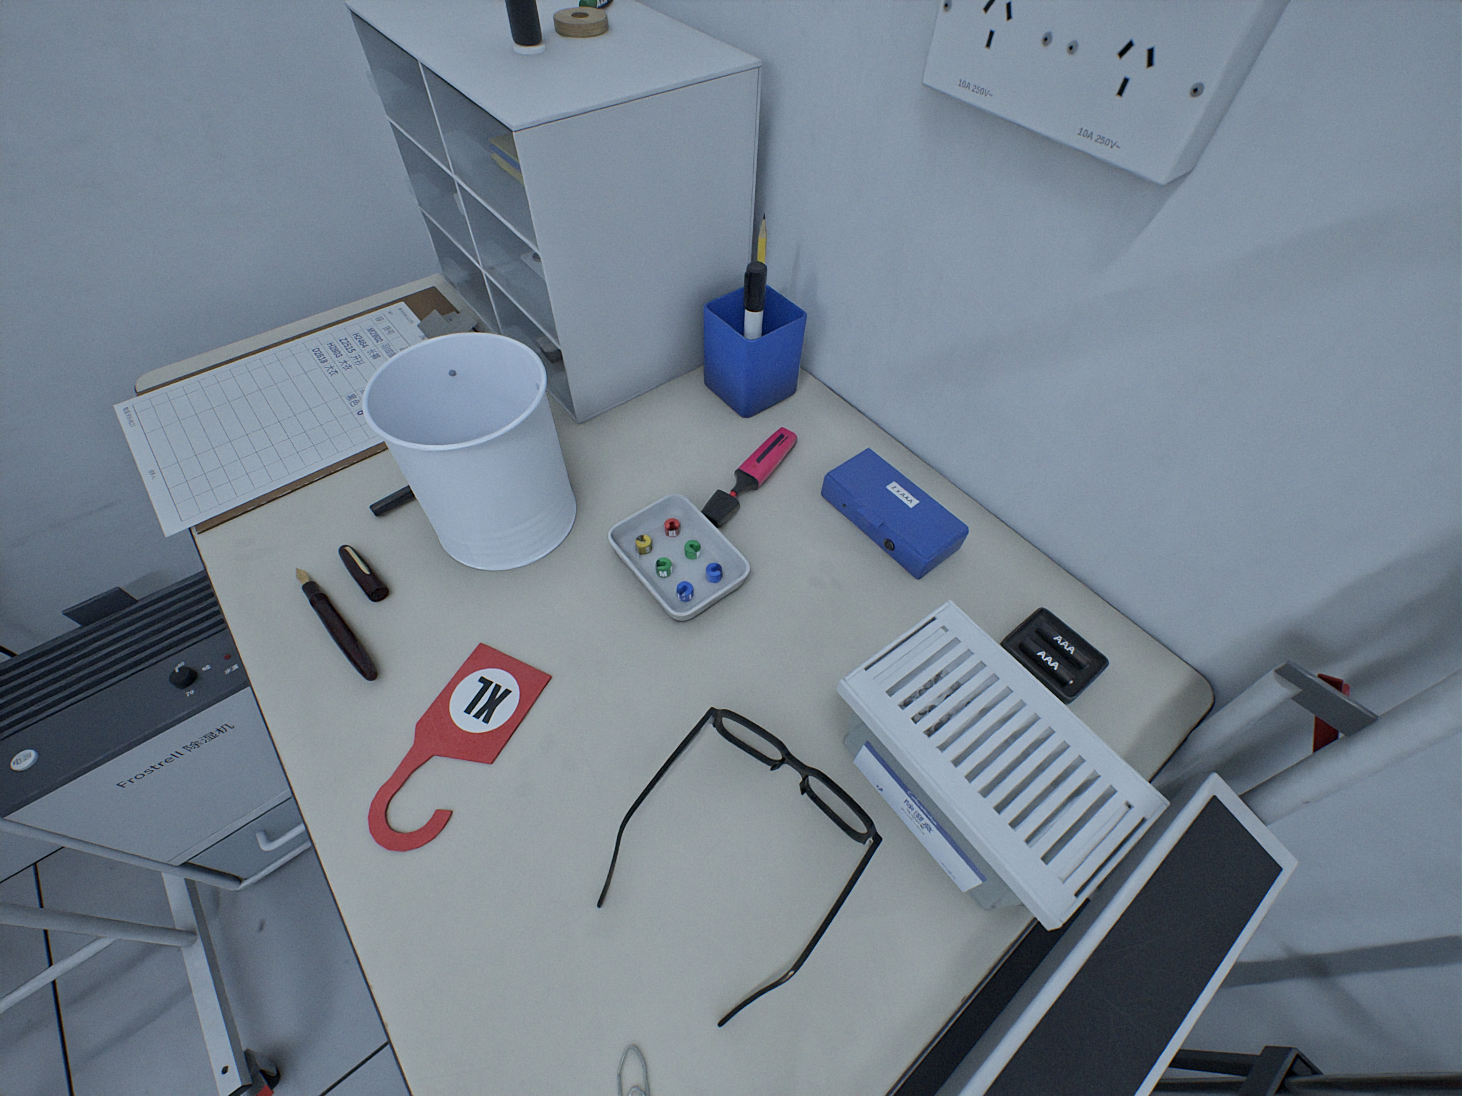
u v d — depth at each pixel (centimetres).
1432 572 35.9
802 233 61.5
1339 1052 59.3
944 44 39.2
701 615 52.0
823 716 47.3
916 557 53.0
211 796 83.8
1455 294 30.0
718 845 41.9
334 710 46.5
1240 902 41.8
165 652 76.7
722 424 65.2
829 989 37.5
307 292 77.9
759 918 39.5
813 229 60.1
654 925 39.1
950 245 49.6
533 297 56.7
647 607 52.3
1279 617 43.8
